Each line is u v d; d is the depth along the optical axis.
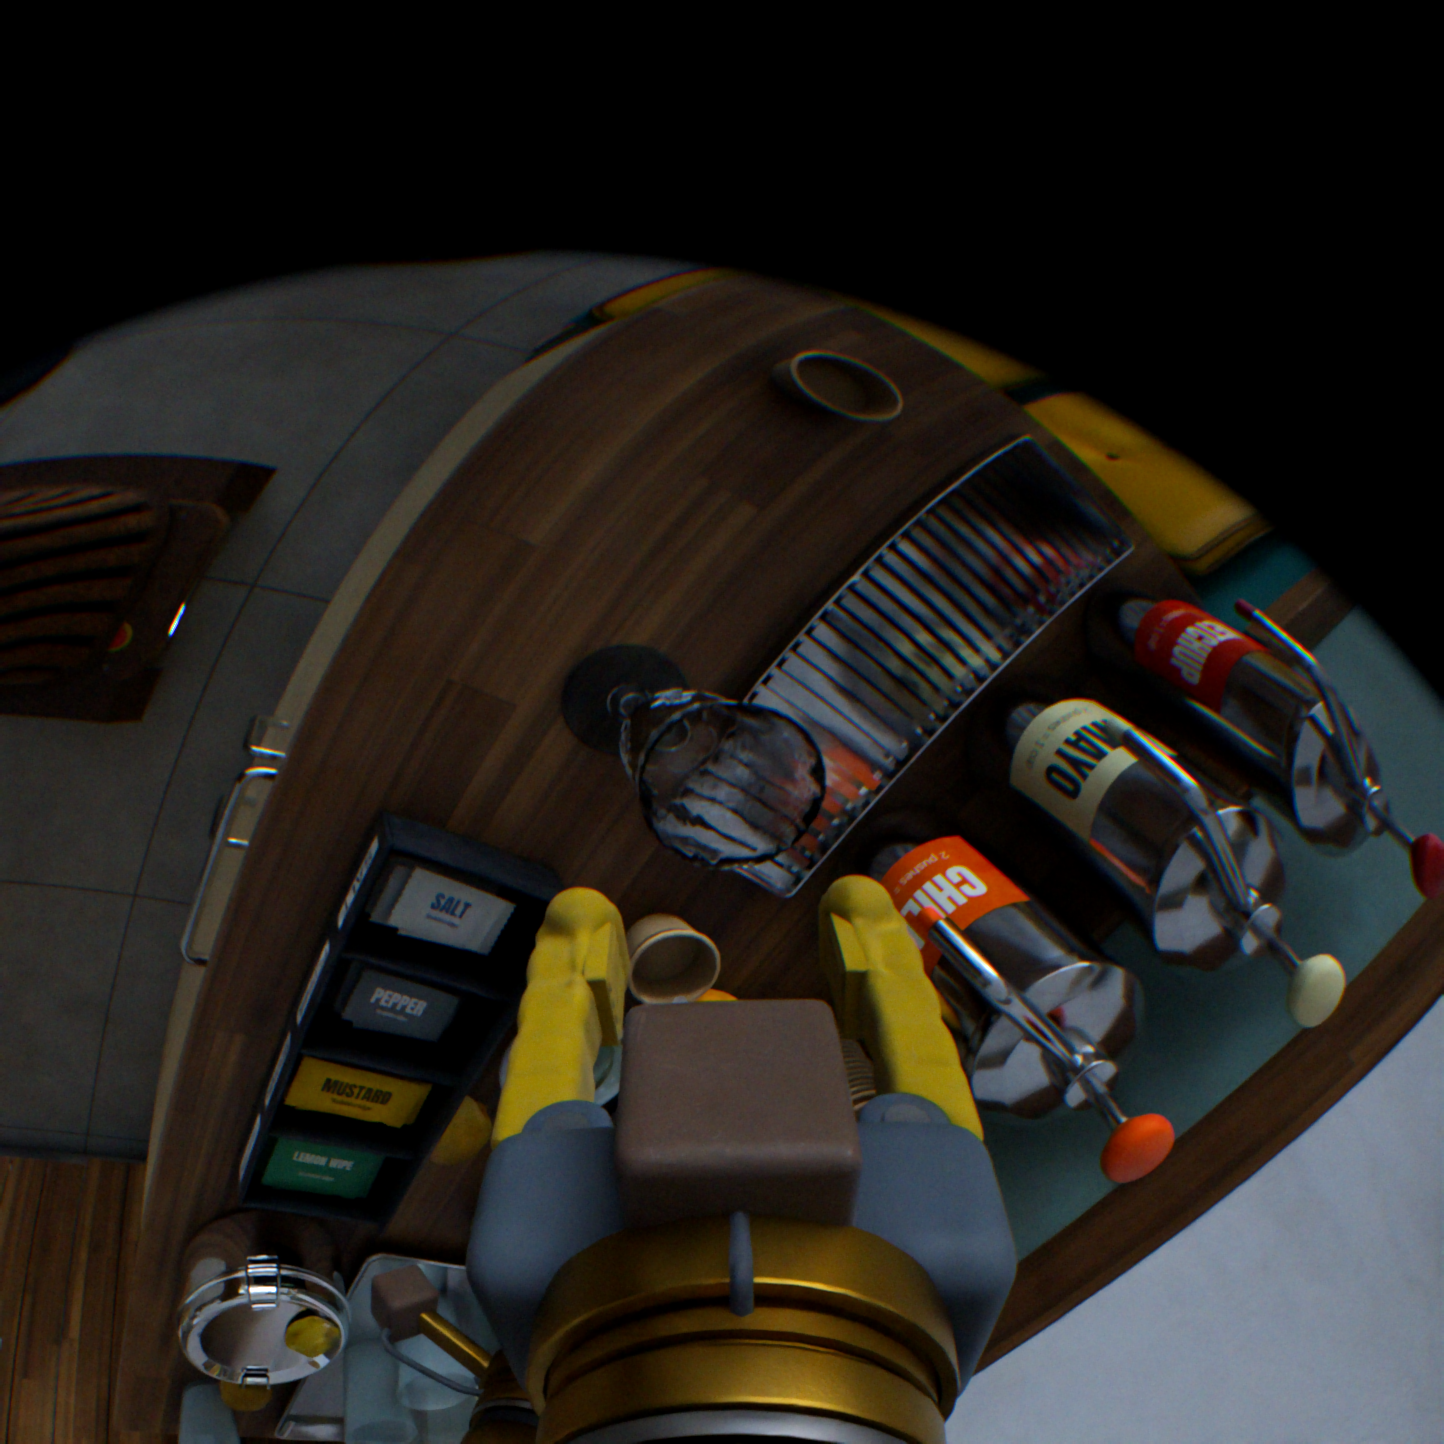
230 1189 0.591
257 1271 0.581
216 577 0.600
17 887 0.977
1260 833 0.183
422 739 0.314
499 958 0.452
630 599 0.247
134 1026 1.330
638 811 0.374
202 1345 0.625
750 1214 0.101
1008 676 0.266
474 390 0.334
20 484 0.233
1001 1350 0.494
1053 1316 0.459
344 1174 0.557
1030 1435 0.477
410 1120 0.531
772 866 0.405
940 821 0.357
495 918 0.396
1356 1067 0.243
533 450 0.154
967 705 0.294
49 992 1.193
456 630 0.257
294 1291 0.590
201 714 0.820
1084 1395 0.443
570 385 0.108
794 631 0.258
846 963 0.157
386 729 0.304
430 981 0.435
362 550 0.572
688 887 0.427
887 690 0.285
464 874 0.387
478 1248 0.124
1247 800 0.248
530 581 0.234
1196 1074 0.356
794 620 0.255
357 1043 0.462
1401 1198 0.233
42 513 0.238
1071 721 0.240
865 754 0.329
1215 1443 0.359
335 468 0.459
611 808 0.370
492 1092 0.563
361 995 0.427
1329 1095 0.267
